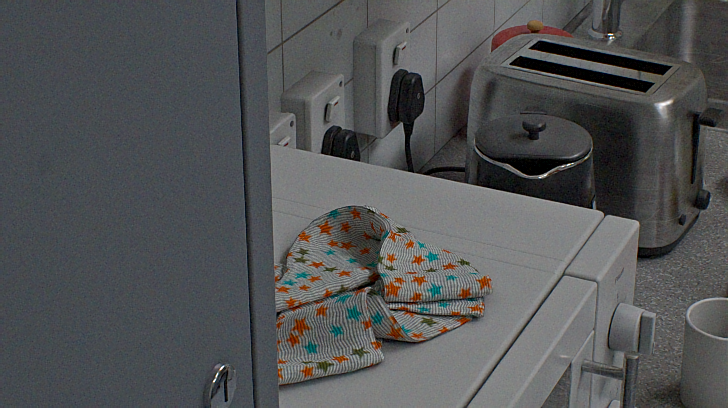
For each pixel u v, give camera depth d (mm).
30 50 486
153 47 550
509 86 1834
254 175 637
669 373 1633
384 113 1815
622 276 1335
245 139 626
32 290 512
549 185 1574
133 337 576
